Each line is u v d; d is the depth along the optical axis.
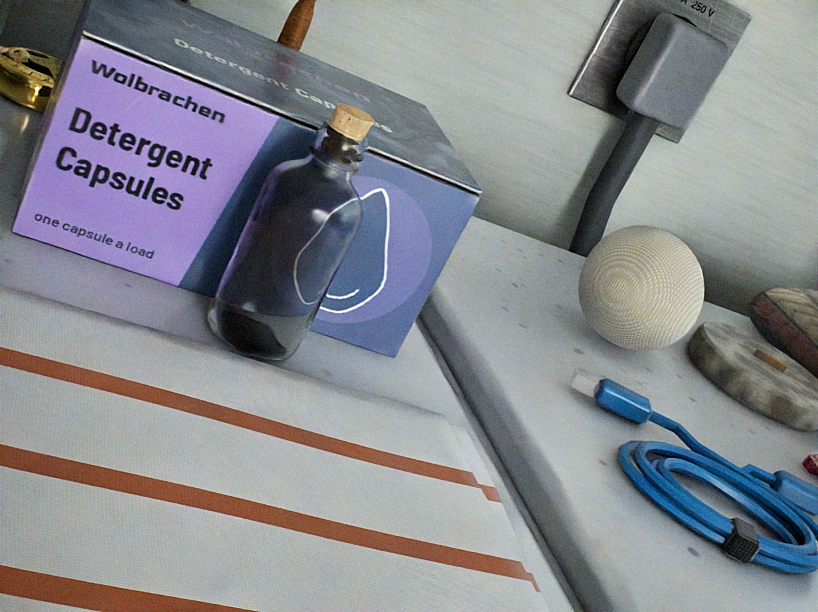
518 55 0.846
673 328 0.619
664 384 0.634
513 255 0.717
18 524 0.290
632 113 0.890
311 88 0.482
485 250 0.698
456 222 0.467
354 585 0.334
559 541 0.447
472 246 0.693
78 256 0.441
